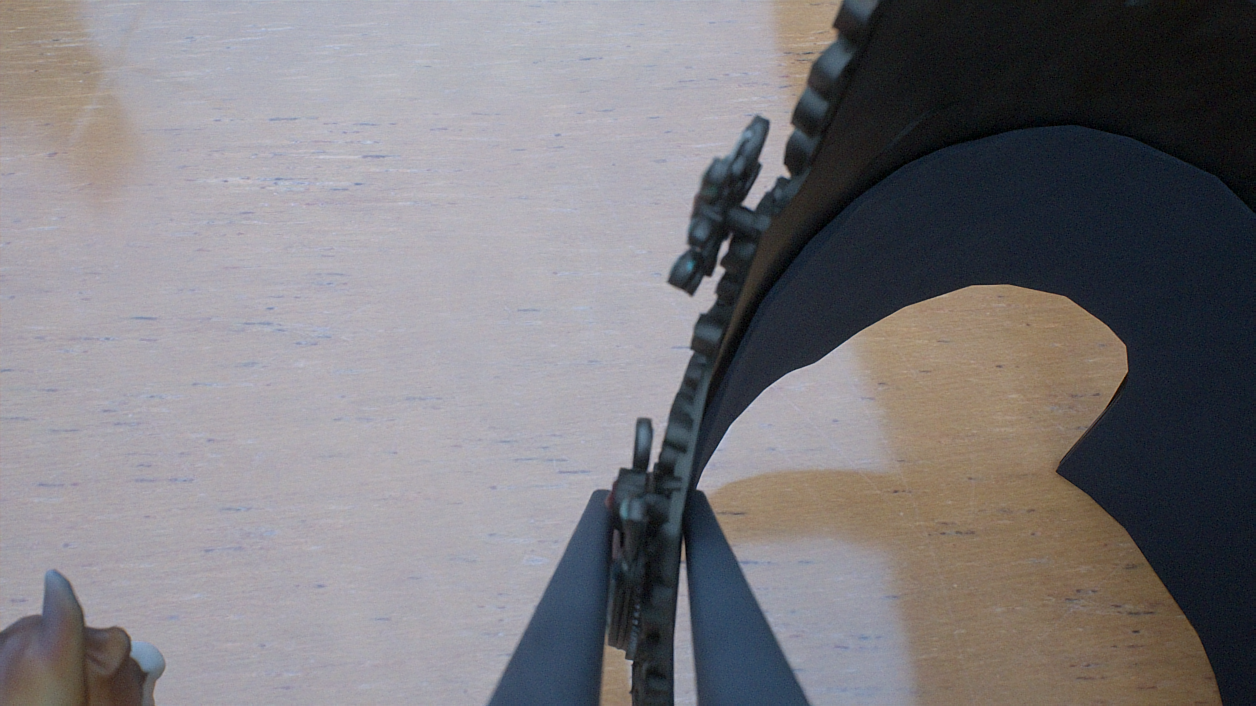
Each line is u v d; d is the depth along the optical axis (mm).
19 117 342
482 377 311
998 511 304
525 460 300
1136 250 222
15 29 359
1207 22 160
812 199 153
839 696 276
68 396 298
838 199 169
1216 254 214
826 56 117
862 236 190
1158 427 273
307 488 291
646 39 380
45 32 360
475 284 326
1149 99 179
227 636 270
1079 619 291
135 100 349
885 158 168
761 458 306
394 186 341
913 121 160
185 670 265
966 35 144
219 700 263
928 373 324
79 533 280
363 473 294
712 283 333
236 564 279
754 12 391
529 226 338
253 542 282
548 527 291
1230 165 193
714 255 138
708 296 331
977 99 167
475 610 279
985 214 208
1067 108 180
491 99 361
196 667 266
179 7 370
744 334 182
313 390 305
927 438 313
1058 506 306
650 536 139
